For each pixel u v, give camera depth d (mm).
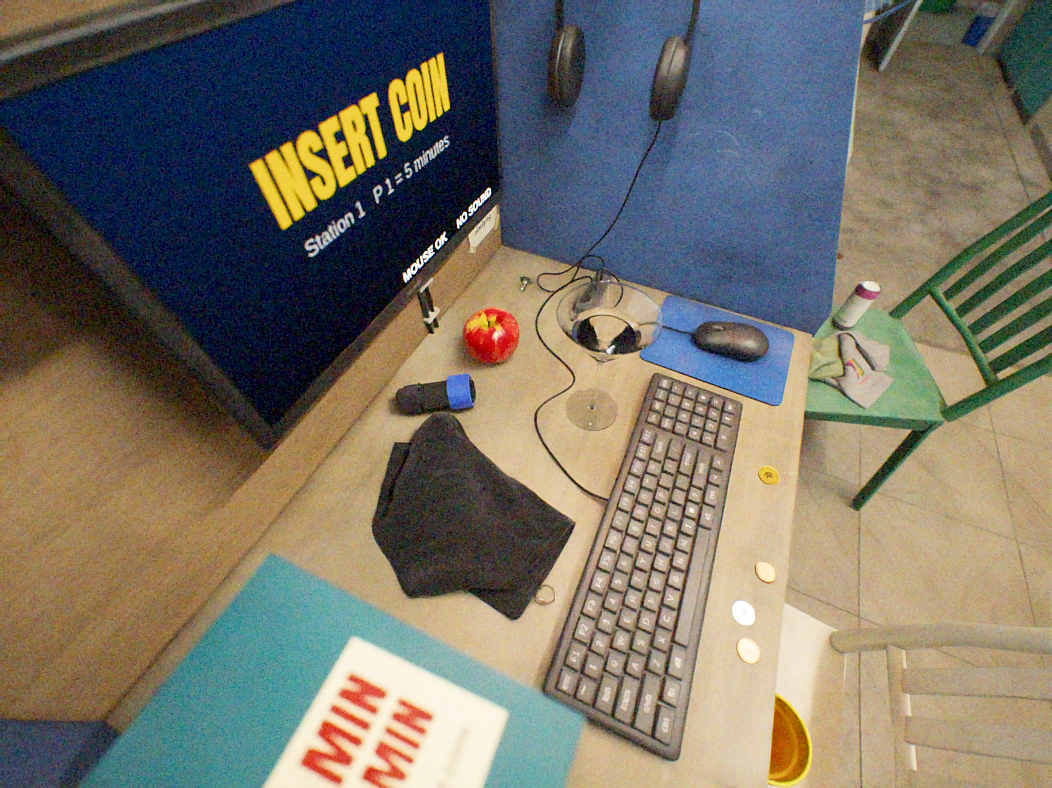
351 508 558
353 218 377
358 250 396
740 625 488
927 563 1262
